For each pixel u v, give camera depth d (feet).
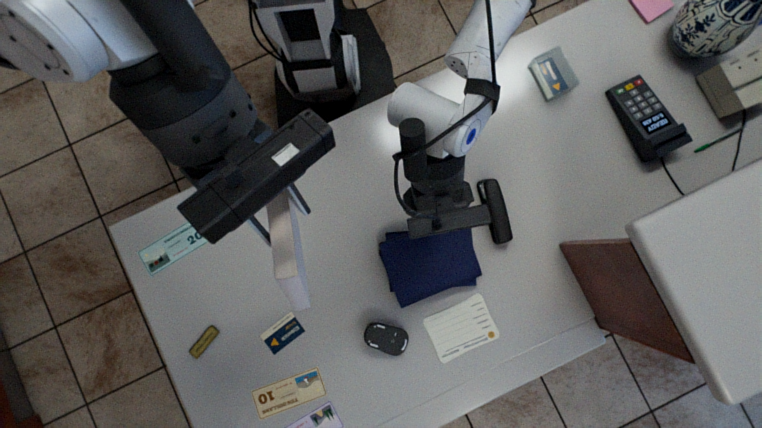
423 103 1.782
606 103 3.112
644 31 3.160
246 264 3.008
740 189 2.032
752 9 2.578
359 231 3.029
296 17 2.996
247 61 5.716
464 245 2.880
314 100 4.209
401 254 2.875
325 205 3.044
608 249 2.356
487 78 1.683
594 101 3.114
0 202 5.548
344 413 2.922
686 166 3.074
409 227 2.011
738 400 1.950
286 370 2.946
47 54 0.828
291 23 3.055
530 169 3.069
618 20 3.167
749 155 3.081
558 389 5.358
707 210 2.024
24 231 5.516
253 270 3.004
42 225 5.523
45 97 5.668
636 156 3.079
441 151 1.817
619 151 3.082
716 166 3.074
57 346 5.392
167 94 0.950
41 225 5.523
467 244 2.881
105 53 0.860
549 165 3.072
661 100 3.115
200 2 5.793
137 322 5.419
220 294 2.989
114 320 5.420
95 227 5.521
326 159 3.073
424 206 2.276
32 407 5.328
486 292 2.994
